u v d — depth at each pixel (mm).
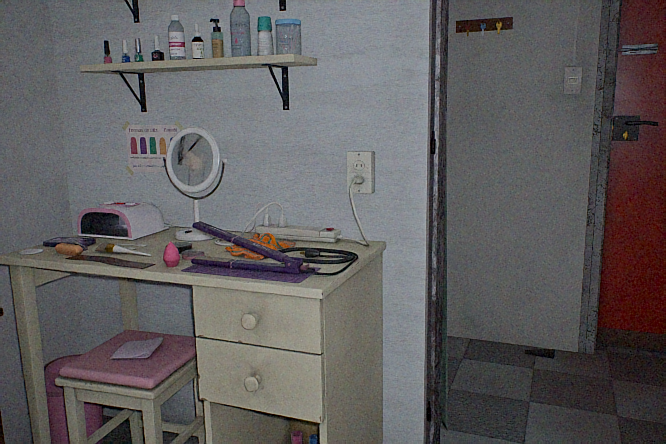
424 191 1562
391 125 1562
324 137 1639
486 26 2509
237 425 1522
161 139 1841
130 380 1460
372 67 1552
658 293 2573
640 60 2434
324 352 1252
